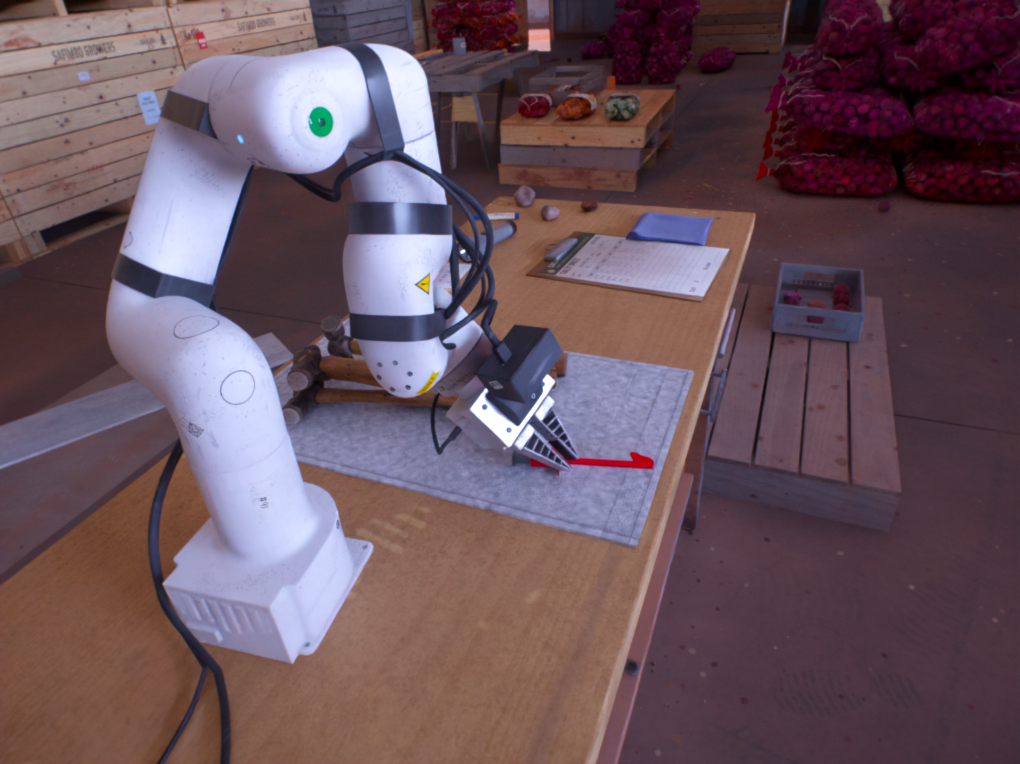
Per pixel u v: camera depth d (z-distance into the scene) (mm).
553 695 524
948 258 3237
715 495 1966
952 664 1469
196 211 553
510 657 555
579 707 515
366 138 525
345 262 560
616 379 894
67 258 4091
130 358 511
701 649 1542
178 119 510
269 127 452
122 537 708
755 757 1331
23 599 644
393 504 723
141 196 534
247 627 548
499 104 5686
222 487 522
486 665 551
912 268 3170
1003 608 1580
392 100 507
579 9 12046
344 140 492
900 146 4000
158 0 4607
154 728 524
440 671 549
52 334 3196
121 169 4569
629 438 785
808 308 2358
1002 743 1322
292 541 573
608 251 1268
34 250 4127
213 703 538
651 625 1365
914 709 1391
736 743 1357
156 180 532
